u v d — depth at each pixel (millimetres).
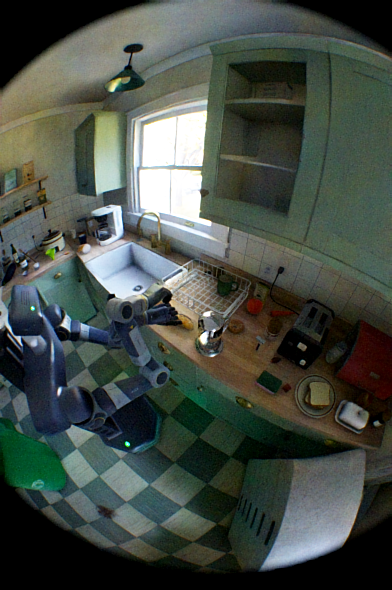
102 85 628
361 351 600
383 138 221
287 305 1042
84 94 649
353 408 470
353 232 431
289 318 957
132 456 838
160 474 761
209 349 733
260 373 692
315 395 567
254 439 1073
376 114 185
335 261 502
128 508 405
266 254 1004
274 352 779
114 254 1444
